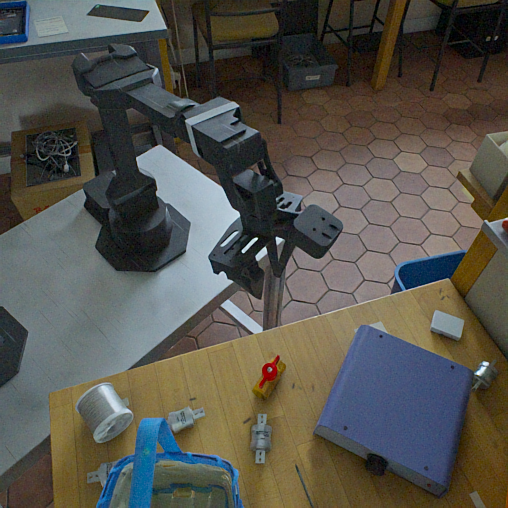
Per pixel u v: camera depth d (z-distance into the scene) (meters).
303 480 0.598
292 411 0.666
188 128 0.510
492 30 2.815
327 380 0.698
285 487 0.603
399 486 0.608
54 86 1.898
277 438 0.642
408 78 2.764
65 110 1.993
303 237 0.479
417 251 1.912
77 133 1.844
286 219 0.509
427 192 2.139
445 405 0.620
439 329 0.747
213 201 1.114
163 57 1.942
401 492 0.604
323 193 2.111
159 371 0.697
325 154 2.287
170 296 0.939
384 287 1.791
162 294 0.941
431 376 0.645
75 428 0.640
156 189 0.948
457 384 0.639
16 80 1.831
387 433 0.594
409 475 0.593
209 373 0.698
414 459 0.575
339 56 2.899
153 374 0.694
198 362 0.709
